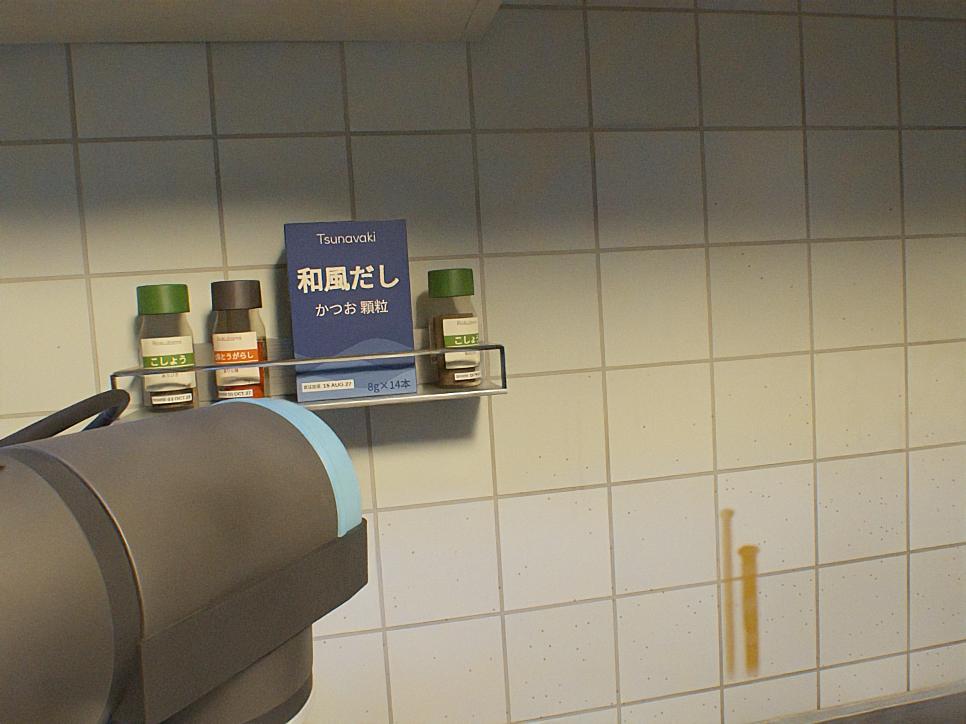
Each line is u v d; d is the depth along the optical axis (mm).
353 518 250
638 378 637
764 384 661
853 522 687
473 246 603
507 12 597
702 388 649
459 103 594
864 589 694
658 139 628
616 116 620
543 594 632
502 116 601
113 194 548
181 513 186
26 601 145
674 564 654
